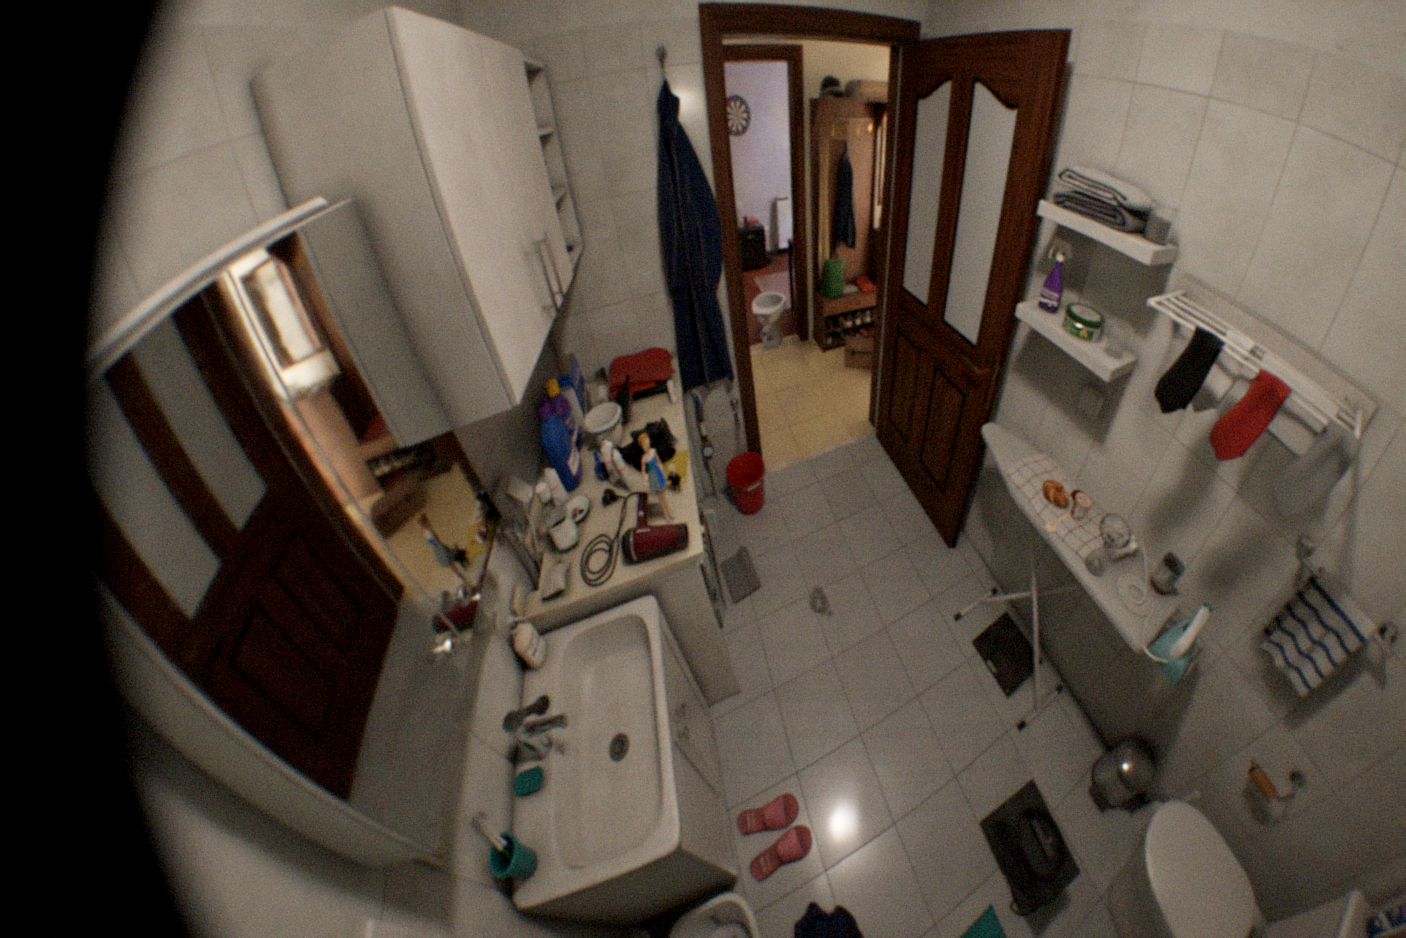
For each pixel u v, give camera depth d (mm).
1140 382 1147
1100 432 1335
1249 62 632
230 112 196
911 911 1148
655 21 1257
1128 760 1221
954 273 1761
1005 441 1587
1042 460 1504
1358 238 507
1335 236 555
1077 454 1455
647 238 1644
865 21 1579
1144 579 1107
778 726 1604
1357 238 509
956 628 1925
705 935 1051
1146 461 1172
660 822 719
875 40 1650
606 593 1052
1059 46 993
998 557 2061
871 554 2246
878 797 1418
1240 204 752
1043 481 1423
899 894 1187
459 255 534
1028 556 1831
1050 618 1745
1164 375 837
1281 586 783
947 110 1547
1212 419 938
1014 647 1817
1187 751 1101
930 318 1991
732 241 1822
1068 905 1102
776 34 1479
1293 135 589
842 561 2211
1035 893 1018
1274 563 801
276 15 243
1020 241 1342
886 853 1281
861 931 1110
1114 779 1252
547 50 1127
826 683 1741
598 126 1342
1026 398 1666
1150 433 1143
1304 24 488
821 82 2825
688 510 1260
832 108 3020
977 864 1237
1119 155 1042
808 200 3352
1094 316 1191
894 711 1655
